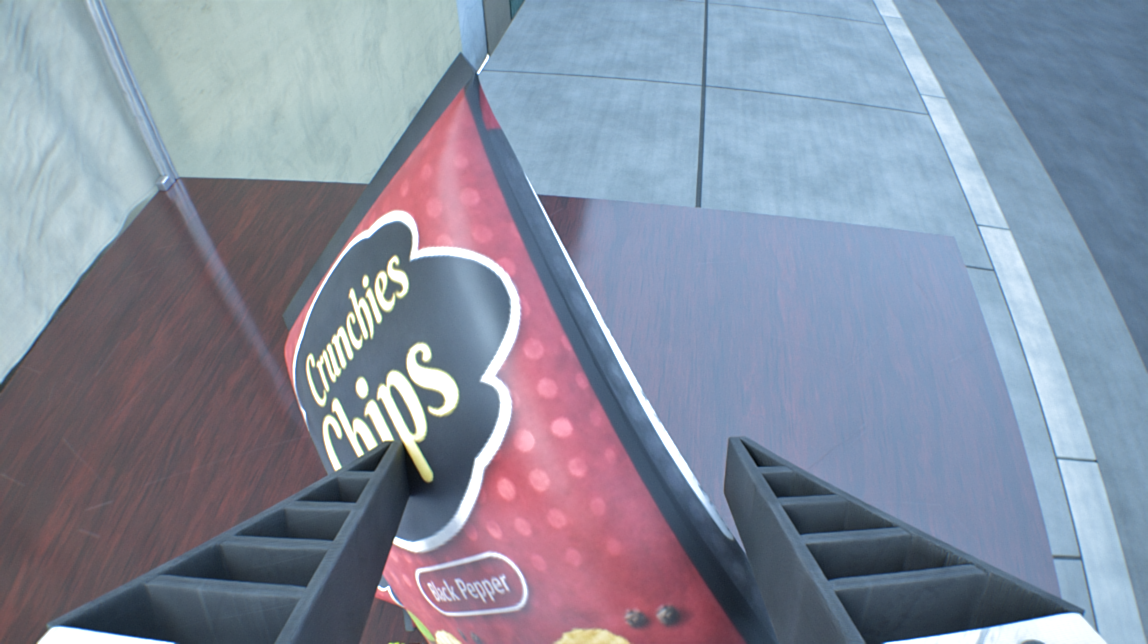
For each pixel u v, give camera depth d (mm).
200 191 984
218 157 1288
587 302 128
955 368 728
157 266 866
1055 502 1486
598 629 114
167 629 85
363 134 1943
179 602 84
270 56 1407
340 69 1739
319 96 1655
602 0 3578
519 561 119
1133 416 1649
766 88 2869
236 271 854
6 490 620
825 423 682
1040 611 78
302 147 1614
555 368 116
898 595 86
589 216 915
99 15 774
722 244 874
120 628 79
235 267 859
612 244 875
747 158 2485
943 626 88
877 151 2534
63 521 600
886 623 87
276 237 899
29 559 567
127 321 795
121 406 702
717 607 114
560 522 113
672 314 790
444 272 119
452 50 2596
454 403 121
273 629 85
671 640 110
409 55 2186
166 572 86
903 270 839
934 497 618
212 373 736
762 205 2287
